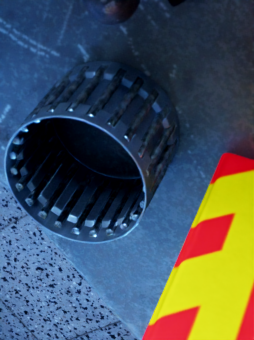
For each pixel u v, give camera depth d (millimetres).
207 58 258
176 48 260
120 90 261
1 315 1771
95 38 268
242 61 255
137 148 248
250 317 220
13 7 270
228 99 266
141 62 268
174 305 220
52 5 265
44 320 1731
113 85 259
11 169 270
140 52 265
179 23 253
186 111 275
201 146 282
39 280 1653
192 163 288
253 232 247
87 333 1710
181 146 285
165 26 256
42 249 1591
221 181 264
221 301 223
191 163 288
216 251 238
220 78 262
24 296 1702
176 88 270
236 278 231
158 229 314
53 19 268
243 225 248
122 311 351
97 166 304
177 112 276
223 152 280
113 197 291
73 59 276
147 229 316
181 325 215
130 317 352
